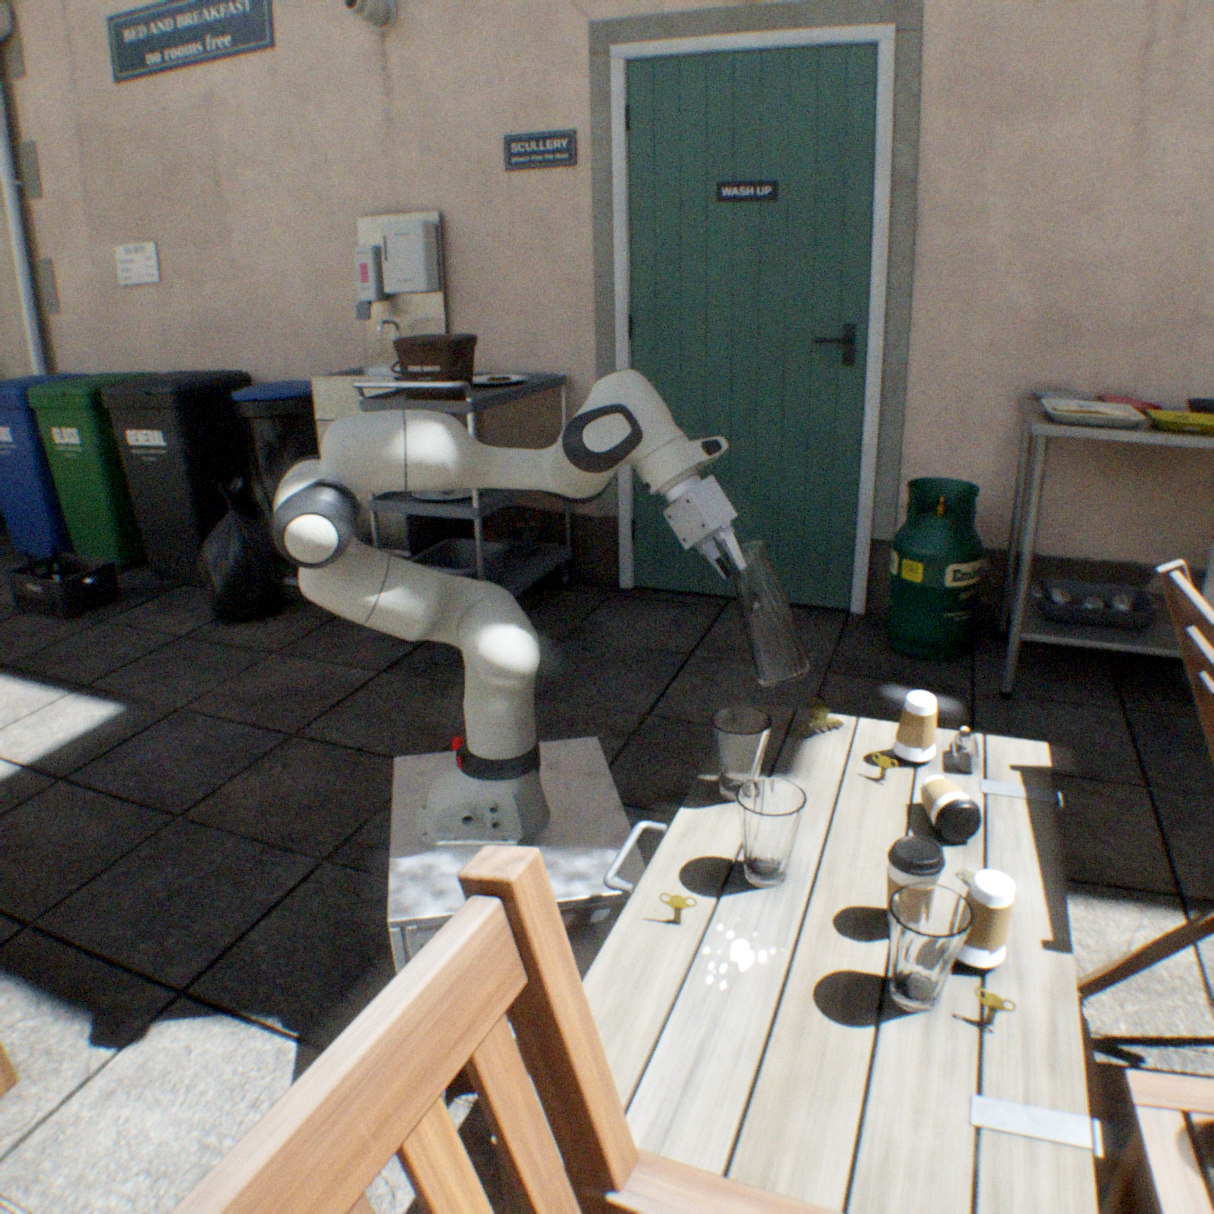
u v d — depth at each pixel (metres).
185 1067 1.441
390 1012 0.453
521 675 1.274
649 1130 0.767
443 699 2.801
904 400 3.093
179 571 3.922
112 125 3.888
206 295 4.015
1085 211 2.677
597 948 1.422
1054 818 1.202
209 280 3.980
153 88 3.741
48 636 3.332
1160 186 2.570
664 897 1.083
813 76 2.832
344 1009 1.588
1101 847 1.979
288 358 3.965
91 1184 1.215
